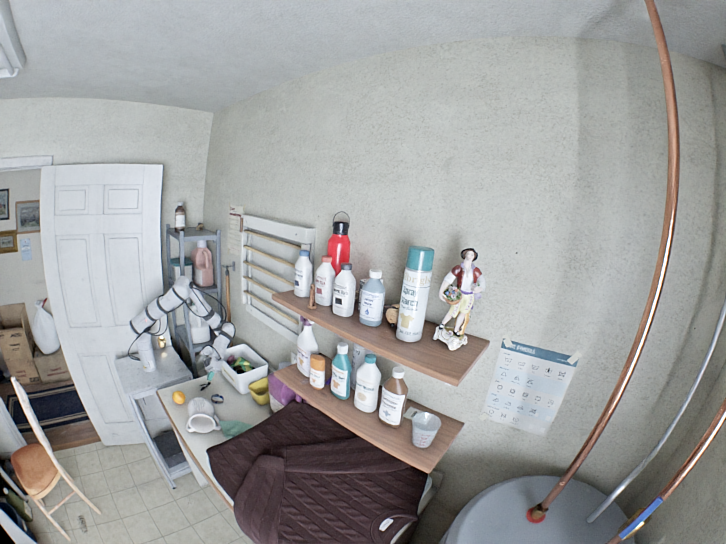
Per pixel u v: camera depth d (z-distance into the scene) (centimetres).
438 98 76.9
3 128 43.1
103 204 109.0
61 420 99.6
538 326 66.3
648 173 47.6
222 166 157.0
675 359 43.9
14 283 111.3
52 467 41.4
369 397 80.2
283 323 126.9
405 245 87.4
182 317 176.4
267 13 59.5
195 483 121.3
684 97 37.6
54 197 85.2
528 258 67.1
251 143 135.3
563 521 37.6
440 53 74.5
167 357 134.1
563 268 62.1
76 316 102.5
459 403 80.2
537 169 63.9
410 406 86.4
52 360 131.3
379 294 74.9
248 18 60.8
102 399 113.1
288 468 74.2
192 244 176.9
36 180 125.9
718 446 21.3
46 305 147.5
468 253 65.7
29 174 116.9
